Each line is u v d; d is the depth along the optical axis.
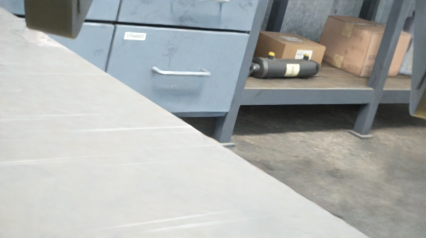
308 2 4.123
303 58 3.302
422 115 0.070
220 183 0.242
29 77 0.291
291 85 3.164
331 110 3.816
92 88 0.297
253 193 0.241
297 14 4.105
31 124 0.249
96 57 2.453
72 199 0.207
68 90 0.289
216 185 0.240
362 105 3.496
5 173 0.212
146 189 0.225
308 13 4.153
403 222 2.705
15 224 0.188
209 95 2.812
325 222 0.234
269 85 3.080
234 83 2.868
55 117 0.260
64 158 0.231
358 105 4.030
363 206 2.753
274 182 0.254
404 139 3.657
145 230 0.201
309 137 3.334
